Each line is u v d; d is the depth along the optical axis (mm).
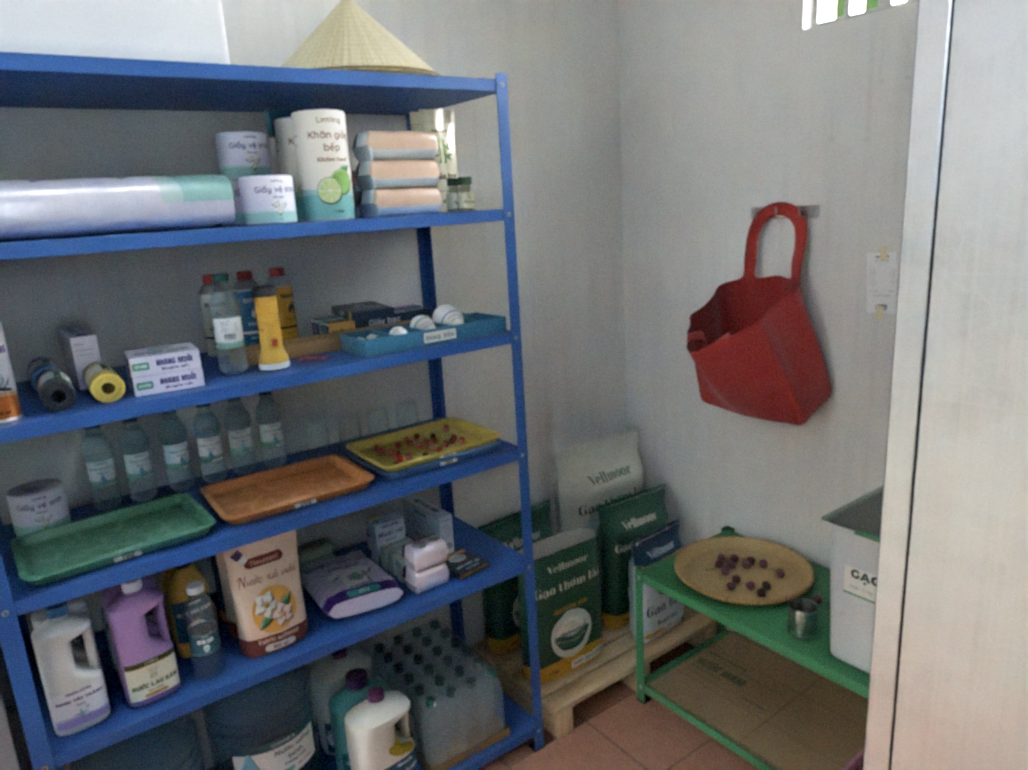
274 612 1677
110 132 1673
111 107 1632
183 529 1579
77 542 1546
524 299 2450
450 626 2495
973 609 437
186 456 1801
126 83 1365
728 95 2203
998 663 431
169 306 1807
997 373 402
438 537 1946
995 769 445
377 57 1586
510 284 1849
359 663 2109
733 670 2367
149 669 1526
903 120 1818
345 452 2031
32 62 1207
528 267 2438
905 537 465
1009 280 389
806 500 2254
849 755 1989
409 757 1948
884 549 478
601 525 2504
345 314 1955
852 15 1907
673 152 2410
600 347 2694
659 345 2626
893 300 1921
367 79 1546
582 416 2698
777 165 2117
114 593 1544
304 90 1562
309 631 1769
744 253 2204
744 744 2051
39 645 1402
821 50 1949
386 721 1878
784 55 2036
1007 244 386
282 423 2027
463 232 2268
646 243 2582
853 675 1739
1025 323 387
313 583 1866
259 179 1492
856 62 1882
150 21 1338
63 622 1427
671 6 2307
